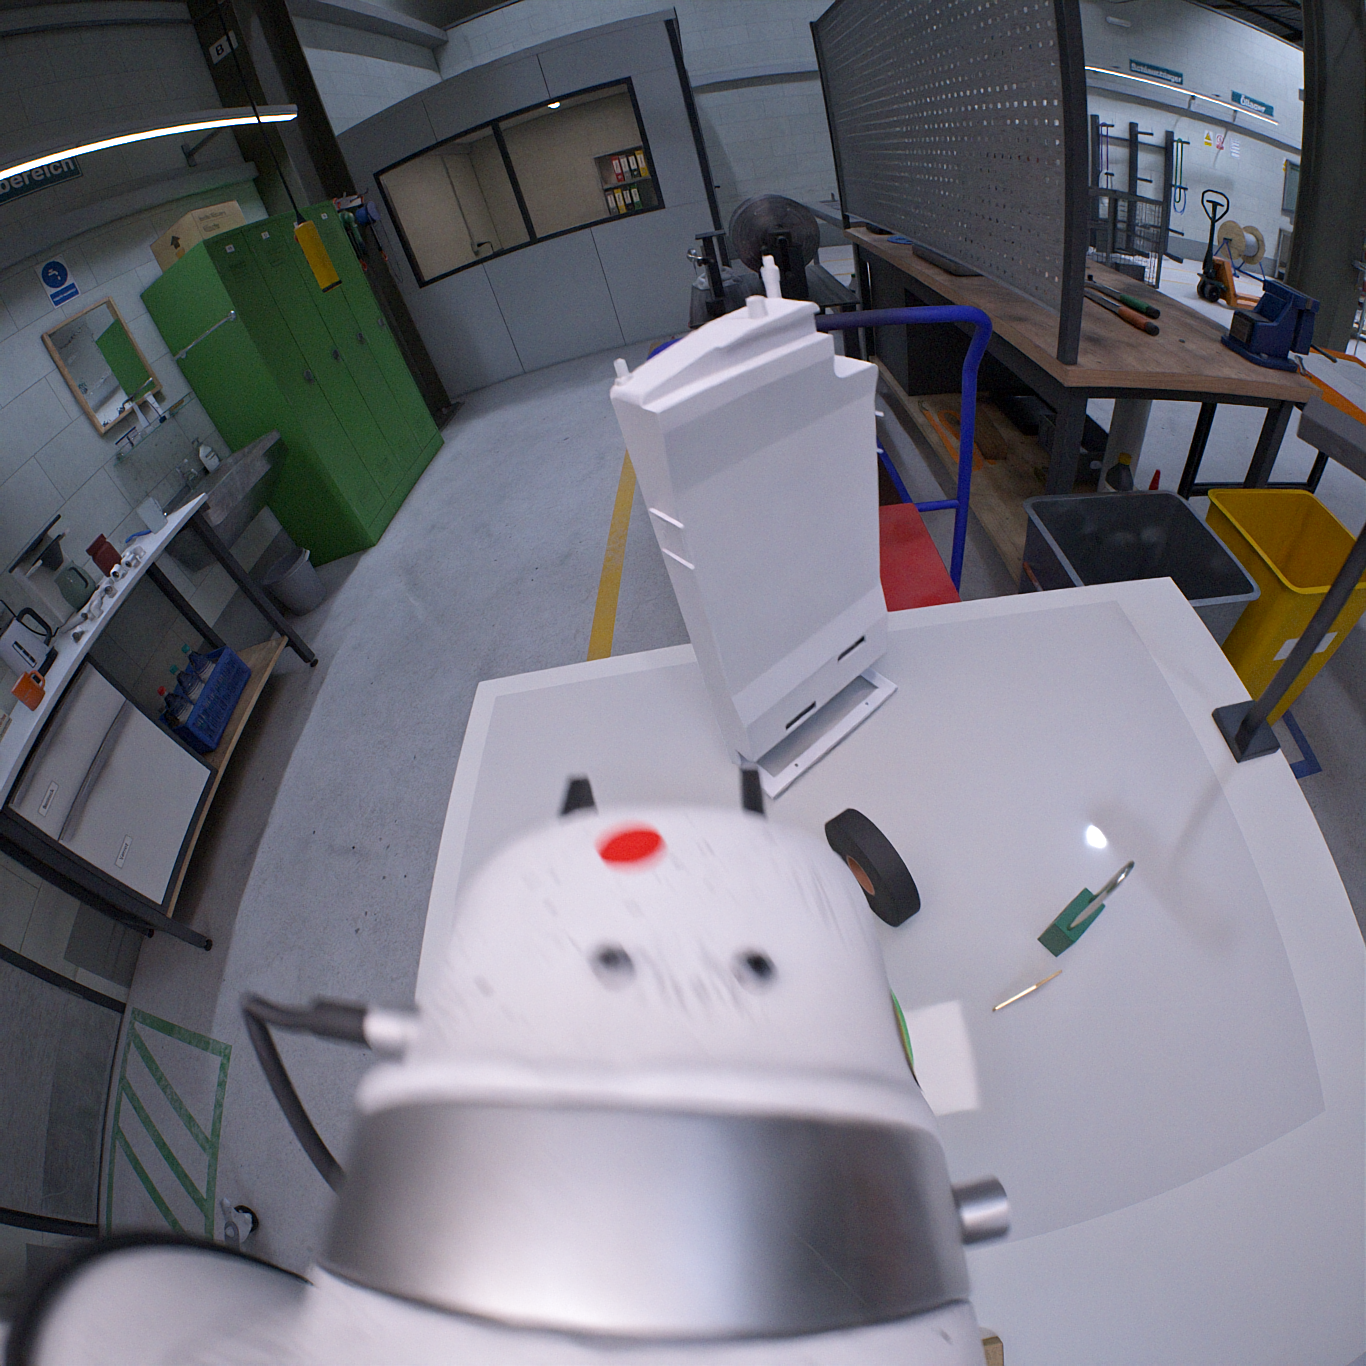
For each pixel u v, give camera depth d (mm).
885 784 488
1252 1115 241
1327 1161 187
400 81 2886
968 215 980
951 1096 326
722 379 253
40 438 1057
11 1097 638
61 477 1193
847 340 1808
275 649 1963
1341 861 901
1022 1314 210
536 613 2023
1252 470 977
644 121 2580
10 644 925
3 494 937
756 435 291
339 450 2415
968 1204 51
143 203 1138
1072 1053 320
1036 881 406
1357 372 910
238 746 1976
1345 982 265
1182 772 425
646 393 245
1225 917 340
